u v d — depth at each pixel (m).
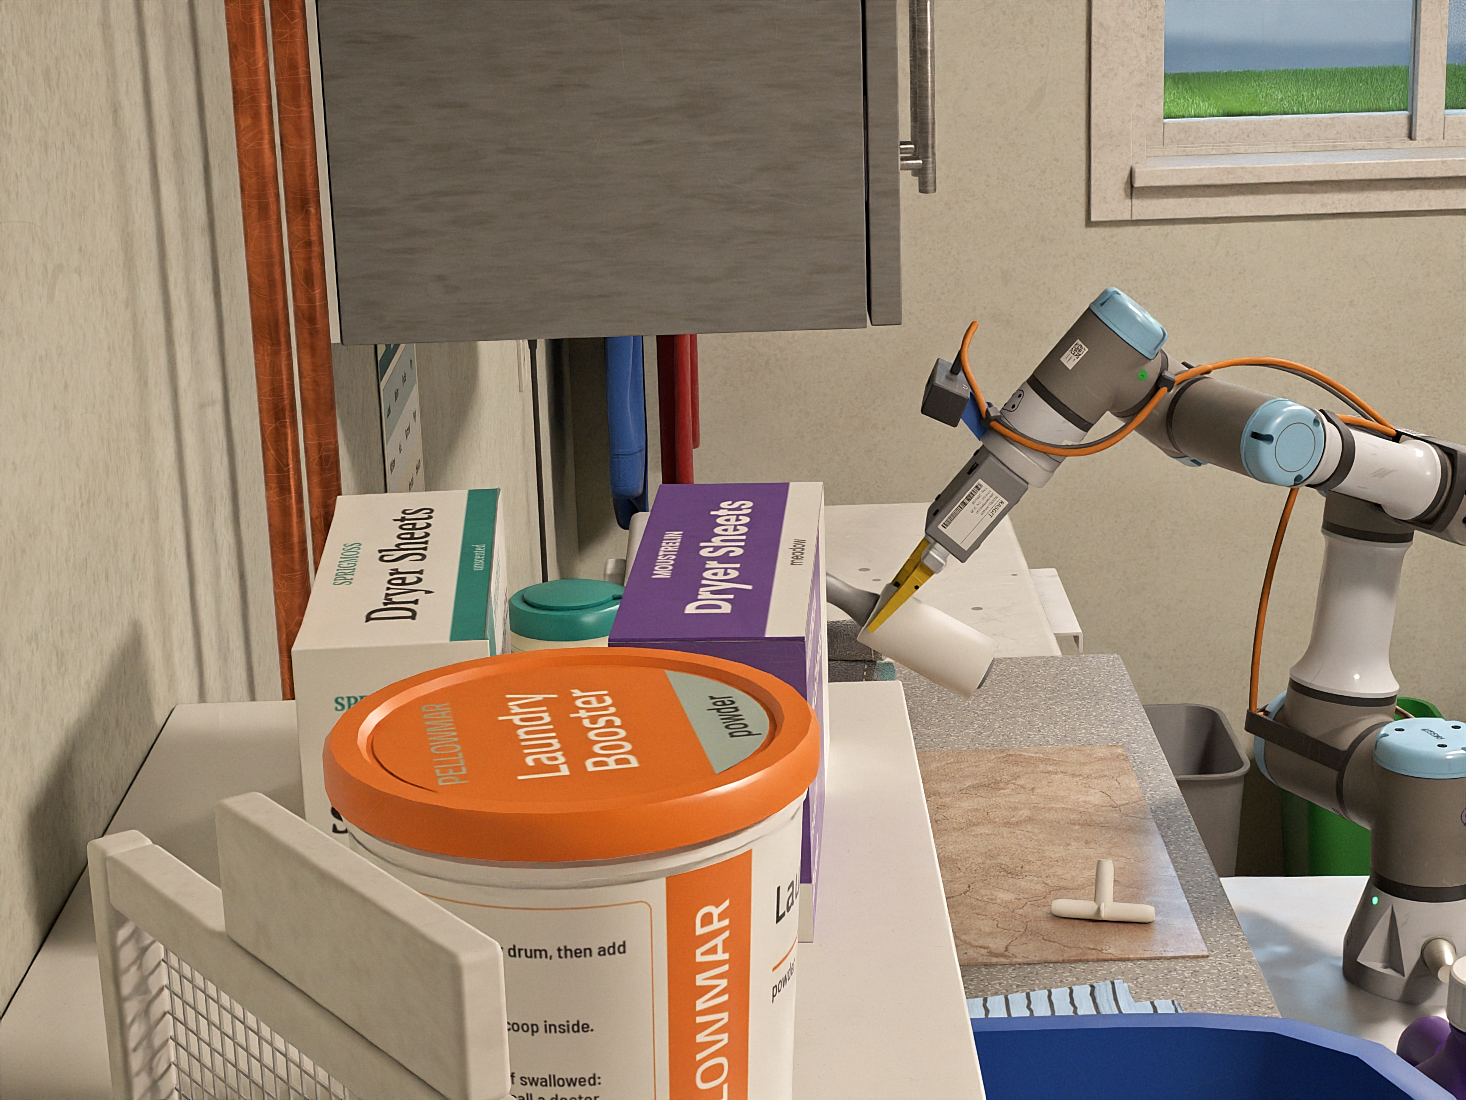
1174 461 4.008
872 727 1.074
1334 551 2.247
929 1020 0.828
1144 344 2.073
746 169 1.529
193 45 1.219
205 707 1.122
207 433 1.221
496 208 1.534
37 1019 0.848
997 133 3.870
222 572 1.246
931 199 3.896
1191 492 4.022
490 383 2.659
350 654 0.857
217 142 1.269
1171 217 3.894
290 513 1.145
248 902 0.502
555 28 1.506
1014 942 2.031
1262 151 3.948
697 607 0.887
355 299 1.548
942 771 2.370
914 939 0.884
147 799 1.025
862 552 3.231
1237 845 3.864
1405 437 2.197
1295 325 3.952
